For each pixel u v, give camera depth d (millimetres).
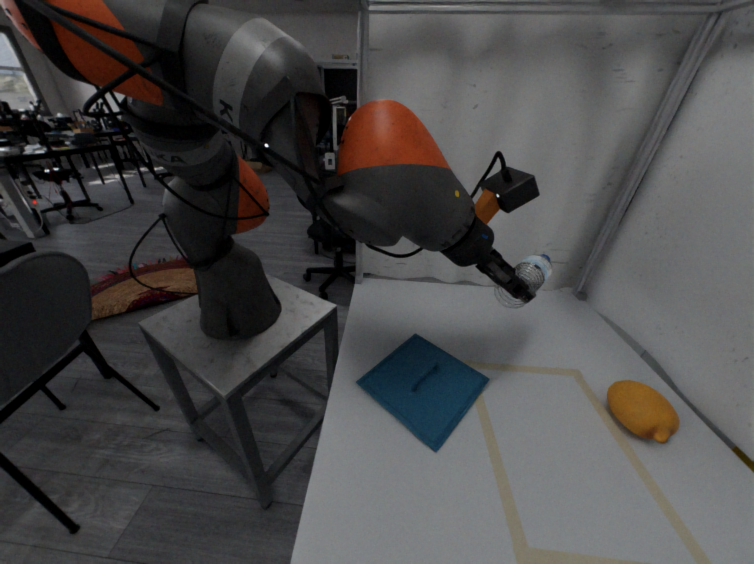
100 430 1188
